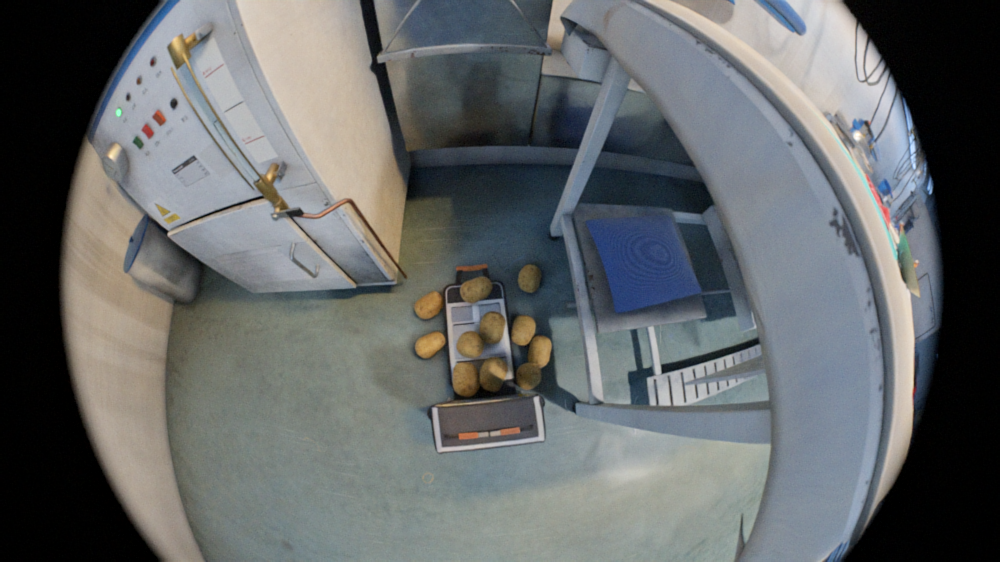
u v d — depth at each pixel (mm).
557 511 651
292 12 163
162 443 397
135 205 395
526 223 1033
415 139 713
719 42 123
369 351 817
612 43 276
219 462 537
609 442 746
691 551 529
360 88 465
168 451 417
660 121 662
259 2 95
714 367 777
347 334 831
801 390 91
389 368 802
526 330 805
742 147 136
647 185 1174
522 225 1028
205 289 826
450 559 559
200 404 618
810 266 94
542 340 789
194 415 586
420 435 730
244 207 364
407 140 712
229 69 139
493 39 451
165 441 428
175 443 474
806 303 97
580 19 317
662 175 1218
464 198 1063
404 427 735
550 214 1057
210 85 138
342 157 441
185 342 707
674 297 721
